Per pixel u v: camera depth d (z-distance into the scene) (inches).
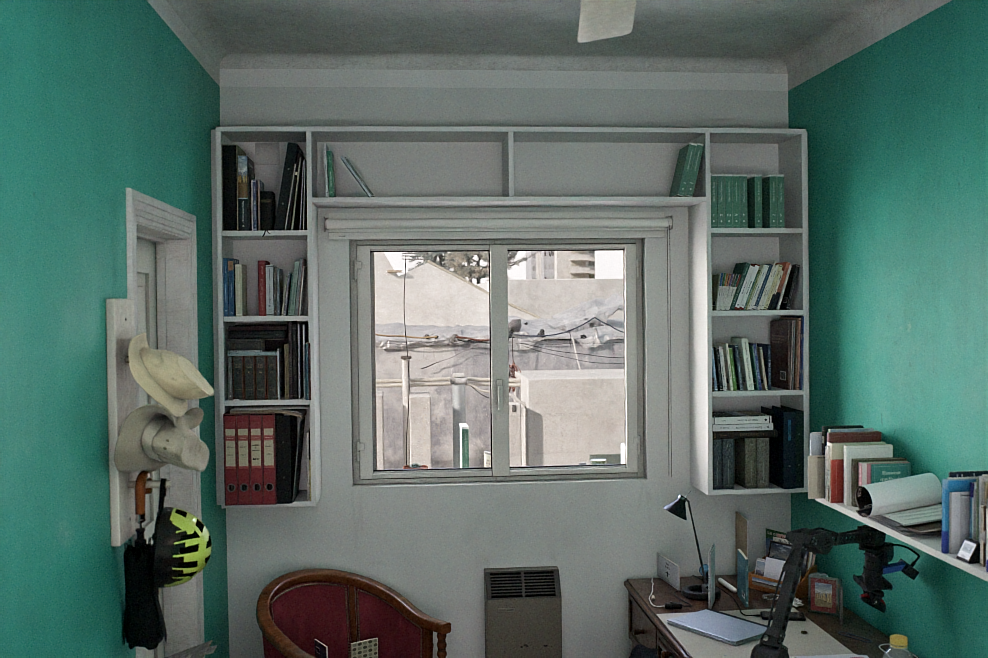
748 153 179.72
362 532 175.27
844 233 158.02
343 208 174.06
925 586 133.84
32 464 83.06
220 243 161.61
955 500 111.11
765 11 148.87
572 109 177.10
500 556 177.36
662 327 179.10
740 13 149.89
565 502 178.17
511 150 165.35
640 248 180.92
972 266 121.95
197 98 153.07
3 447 77.00
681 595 164.21
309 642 164.69
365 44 165.97
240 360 162.88
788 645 138.86
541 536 177.91
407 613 162.78
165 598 145.11
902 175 139.06
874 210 147.68
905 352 138.98
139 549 108.22
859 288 153.03
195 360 147.33
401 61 174.05
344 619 167.89
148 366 105.23
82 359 96.71
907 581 138.77
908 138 137.17
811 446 145.95
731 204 168.99
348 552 175.12
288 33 158.44
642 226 176.24
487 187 175.92
